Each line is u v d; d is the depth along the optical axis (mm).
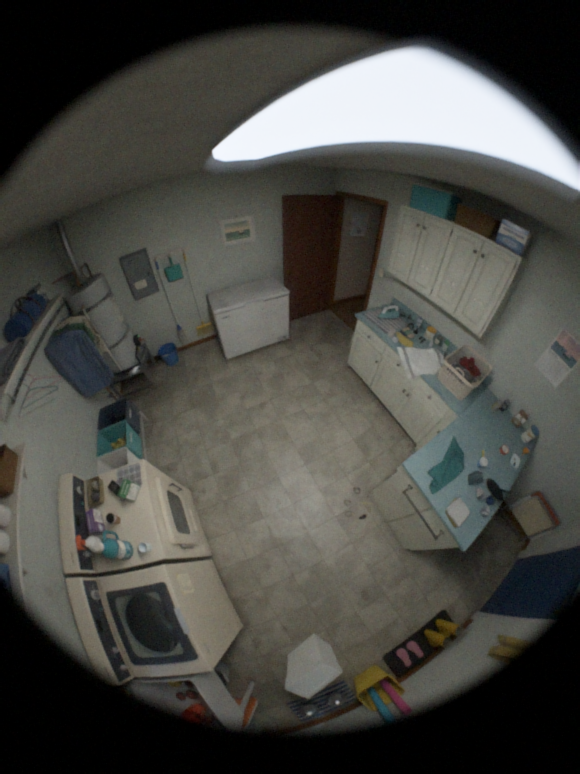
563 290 799
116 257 1919
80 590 526
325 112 189
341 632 1123
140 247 2012
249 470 2158
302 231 2703
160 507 1201
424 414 1968
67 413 1370
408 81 73
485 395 1661
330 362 3160
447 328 1998
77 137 126
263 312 2869
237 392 2804
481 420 1491
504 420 1473
